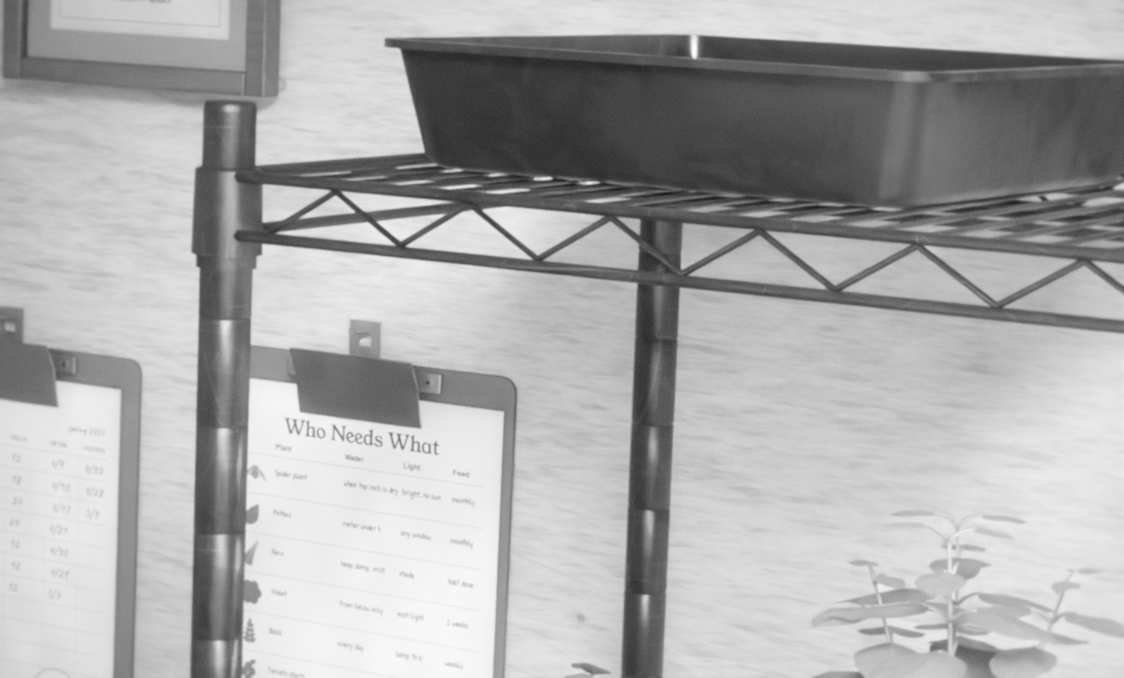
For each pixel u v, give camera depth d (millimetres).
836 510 1812
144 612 2089
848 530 1809
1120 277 1708
